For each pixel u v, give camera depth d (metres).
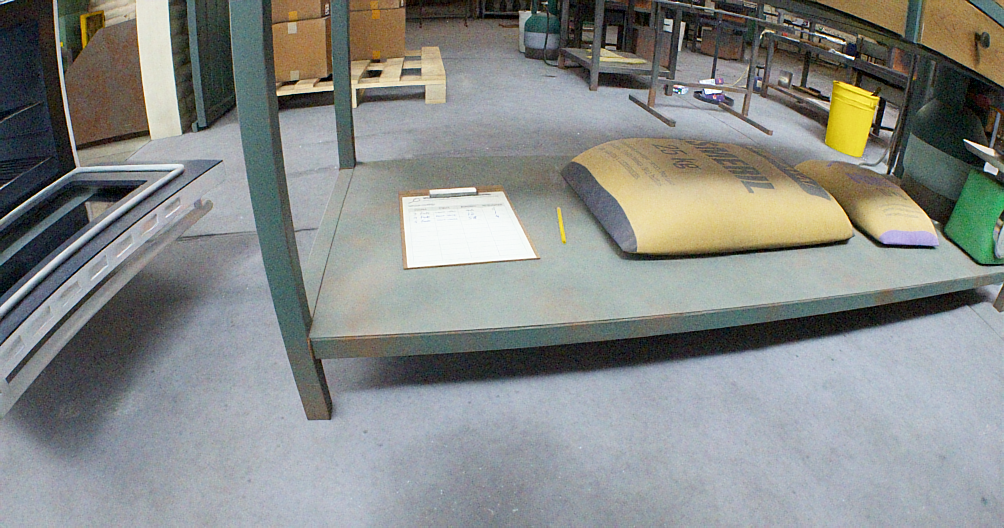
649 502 0.654
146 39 1.808
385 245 0.889
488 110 2.362
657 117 2.446
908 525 0.554
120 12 3.095
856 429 0.747
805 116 3.077
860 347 0.948
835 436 0.738
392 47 2.872
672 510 0.640
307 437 0.720
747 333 0.990
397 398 0.810
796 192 0.926
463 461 0.711
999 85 0.621
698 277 0.845
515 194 1.098
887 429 0.738
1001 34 0.555
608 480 0.688
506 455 0.724
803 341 0.968
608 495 0.666
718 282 0.834
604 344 0.952
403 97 2.574
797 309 0.808
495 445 0.740
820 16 0.723
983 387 0.801
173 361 0.823
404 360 0.889
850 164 1.239
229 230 1.273
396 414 0.780
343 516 0.610
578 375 0.878
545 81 3.063
